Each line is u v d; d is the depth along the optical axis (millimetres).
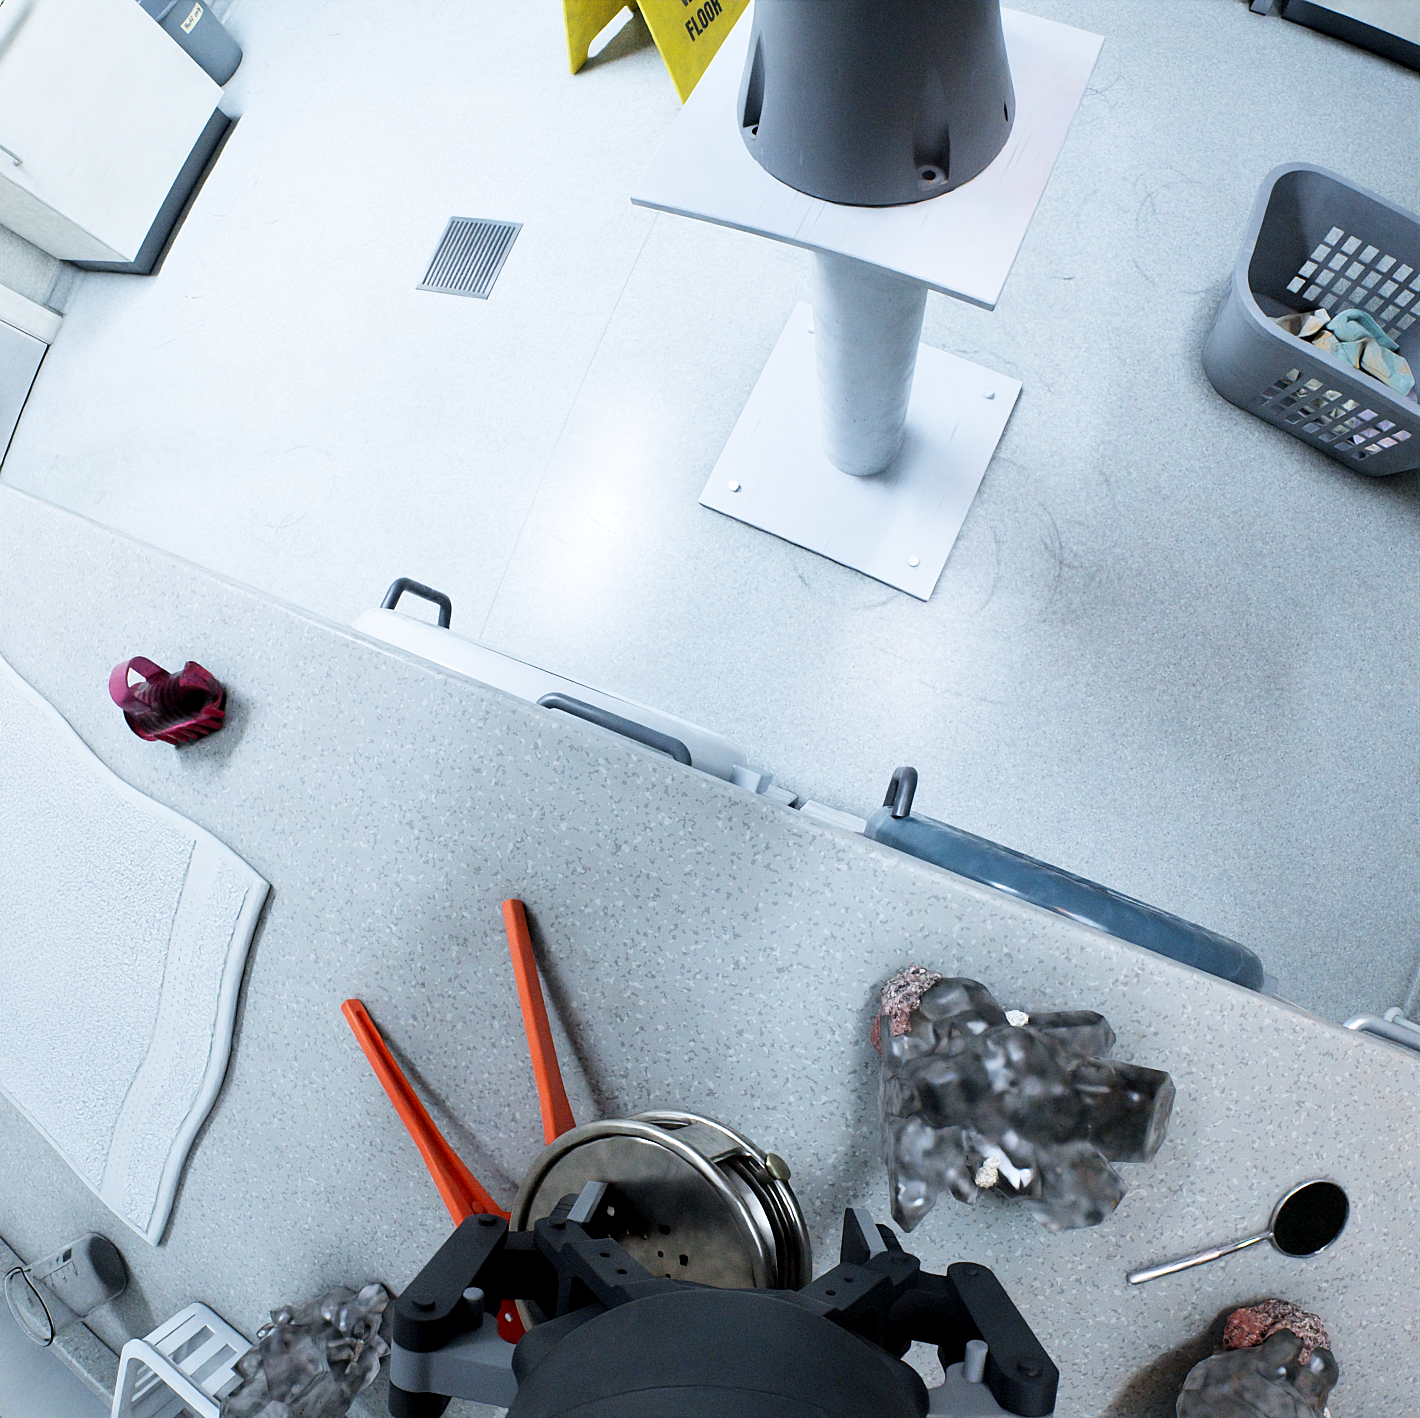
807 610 1230
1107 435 1123
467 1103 343
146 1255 395
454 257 1442
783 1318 97
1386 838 975
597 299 1356
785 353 1246
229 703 390
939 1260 287
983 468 1157
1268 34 1048
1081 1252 272
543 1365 98
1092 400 1131
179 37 1506
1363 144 1001
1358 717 999
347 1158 358
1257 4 1032
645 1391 78
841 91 431
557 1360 96
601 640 1312
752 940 316
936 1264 287
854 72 413
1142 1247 265
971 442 1163
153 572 413
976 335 1183
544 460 1360
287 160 1604
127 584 419
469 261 1430
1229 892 1040
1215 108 1079
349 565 1452
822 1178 302
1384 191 992
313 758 374
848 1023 304
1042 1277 275
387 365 1464
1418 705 970
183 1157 383
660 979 324
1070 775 1115
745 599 1256
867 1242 179
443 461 1413
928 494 1177
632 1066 325
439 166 1477
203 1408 311
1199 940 512
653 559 1298
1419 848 958
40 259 1655
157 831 394
